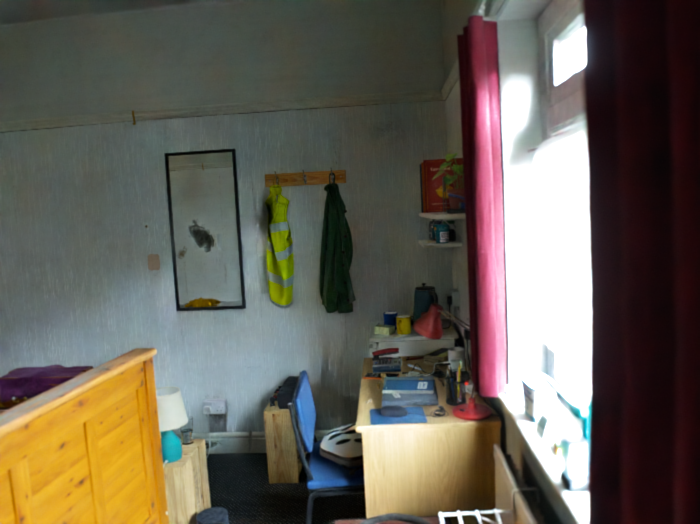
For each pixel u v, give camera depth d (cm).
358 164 341.2
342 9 333.7
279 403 314.2
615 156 68.8
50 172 352.1
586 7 68.4
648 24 58.7
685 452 54.3
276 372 355.1
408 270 345.0
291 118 341.0
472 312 190.4
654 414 62.1
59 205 353.6
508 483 158.5
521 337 191.7
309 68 337.8
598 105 68.9
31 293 359.8
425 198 266.0
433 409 217.0
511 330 191.7
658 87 59.0
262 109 340.4
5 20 339.3
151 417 227.0
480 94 167.2
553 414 159.6
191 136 345.2
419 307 322.7
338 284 330.1
